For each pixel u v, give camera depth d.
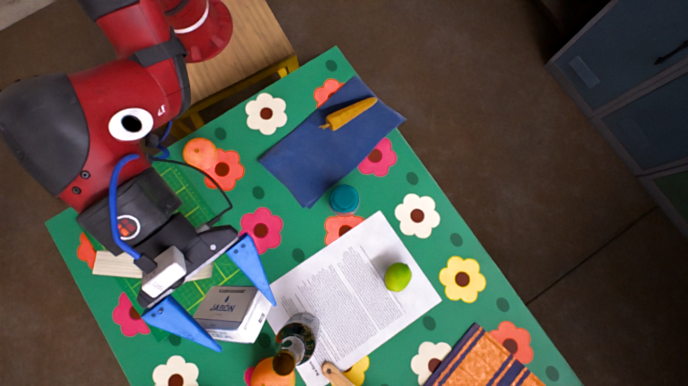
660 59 1.117
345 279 0.711
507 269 1.455
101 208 0.330
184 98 0.451
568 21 1.507
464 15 1.651
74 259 0.712
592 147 1.549
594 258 1.467
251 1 1.019
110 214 0.320
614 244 1.478
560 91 1.592
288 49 0.994
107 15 0.401
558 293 1.441
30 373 1.367
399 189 0.744
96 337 1.392
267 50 0.993
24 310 1.406
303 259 0.717
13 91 0.323
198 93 0.969
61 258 1.442
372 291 0.707
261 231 0.726
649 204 1.508
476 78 1.598
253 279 0.443
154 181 0.384
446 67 1.605
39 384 1.361
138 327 0.691
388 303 0.704
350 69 0.789
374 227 0.729
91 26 1.619
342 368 0.682
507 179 1.520
